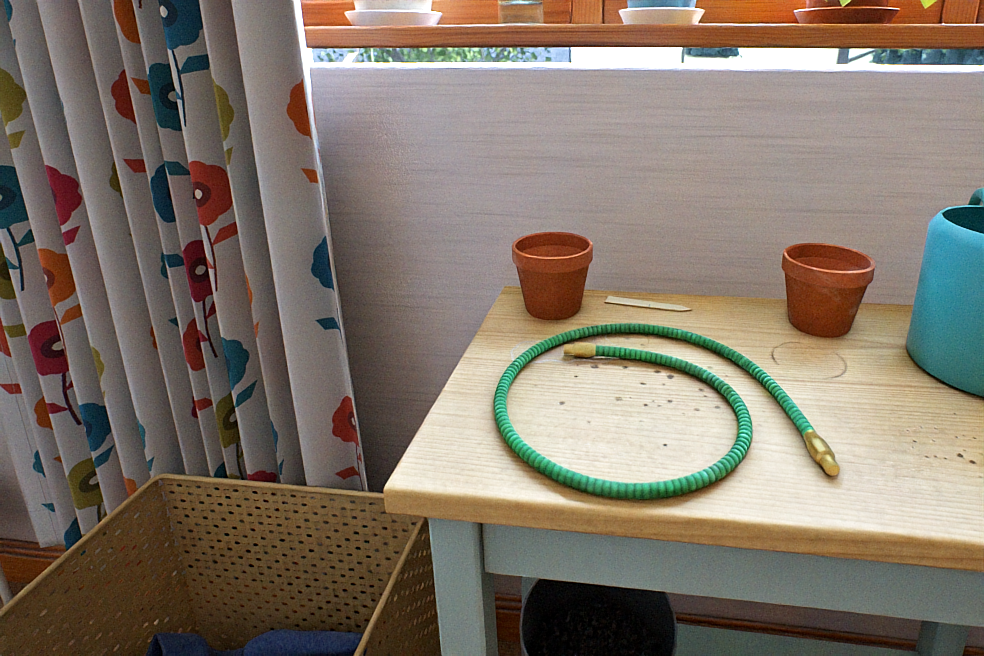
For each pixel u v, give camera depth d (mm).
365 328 873
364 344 882
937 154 701
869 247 745
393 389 900
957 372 470
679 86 714
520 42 709
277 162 691
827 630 935
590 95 730
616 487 357
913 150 703
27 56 671
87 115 698
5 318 776
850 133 706
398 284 843
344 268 846
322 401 795
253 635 898
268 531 833
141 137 685
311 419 786
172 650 778
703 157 736
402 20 763
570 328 582
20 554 1102
